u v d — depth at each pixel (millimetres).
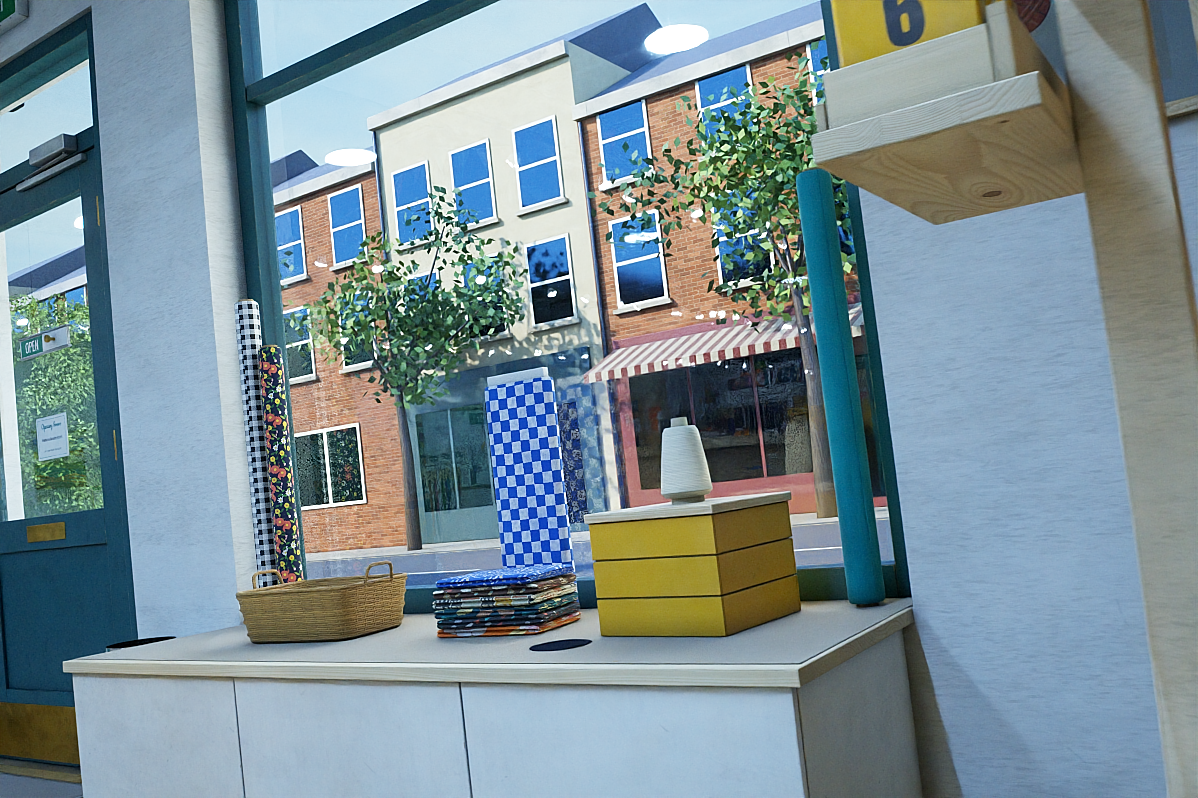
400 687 1994
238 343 3082
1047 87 589
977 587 1926
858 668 1777
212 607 3164
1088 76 653
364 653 2193
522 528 2513
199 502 3197
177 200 3256
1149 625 635
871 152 628
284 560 2988
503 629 2219
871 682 1818
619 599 2032
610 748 1731
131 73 3396
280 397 3034
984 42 599
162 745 2417
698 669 1627
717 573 1892
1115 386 646
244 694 2250
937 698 1966
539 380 2487
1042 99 571
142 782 2463
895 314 2010
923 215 816
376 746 2030
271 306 3256
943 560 1960
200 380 3192
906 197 751
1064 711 1842
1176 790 626
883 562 2196
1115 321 645
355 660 2105
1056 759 1849
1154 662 633
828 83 652
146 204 3347
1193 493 622
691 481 2055
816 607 2130
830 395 2078
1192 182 1728
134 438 3385
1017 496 1887
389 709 2010
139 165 3369
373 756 2035
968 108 592
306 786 2142
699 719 1639
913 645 1992
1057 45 1833
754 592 1978
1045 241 1859
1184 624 624
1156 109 632
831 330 2077
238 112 3293
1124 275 642
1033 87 573
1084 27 654
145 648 2719
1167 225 629
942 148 635
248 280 3265
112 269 3454
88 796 2593
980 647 1923
